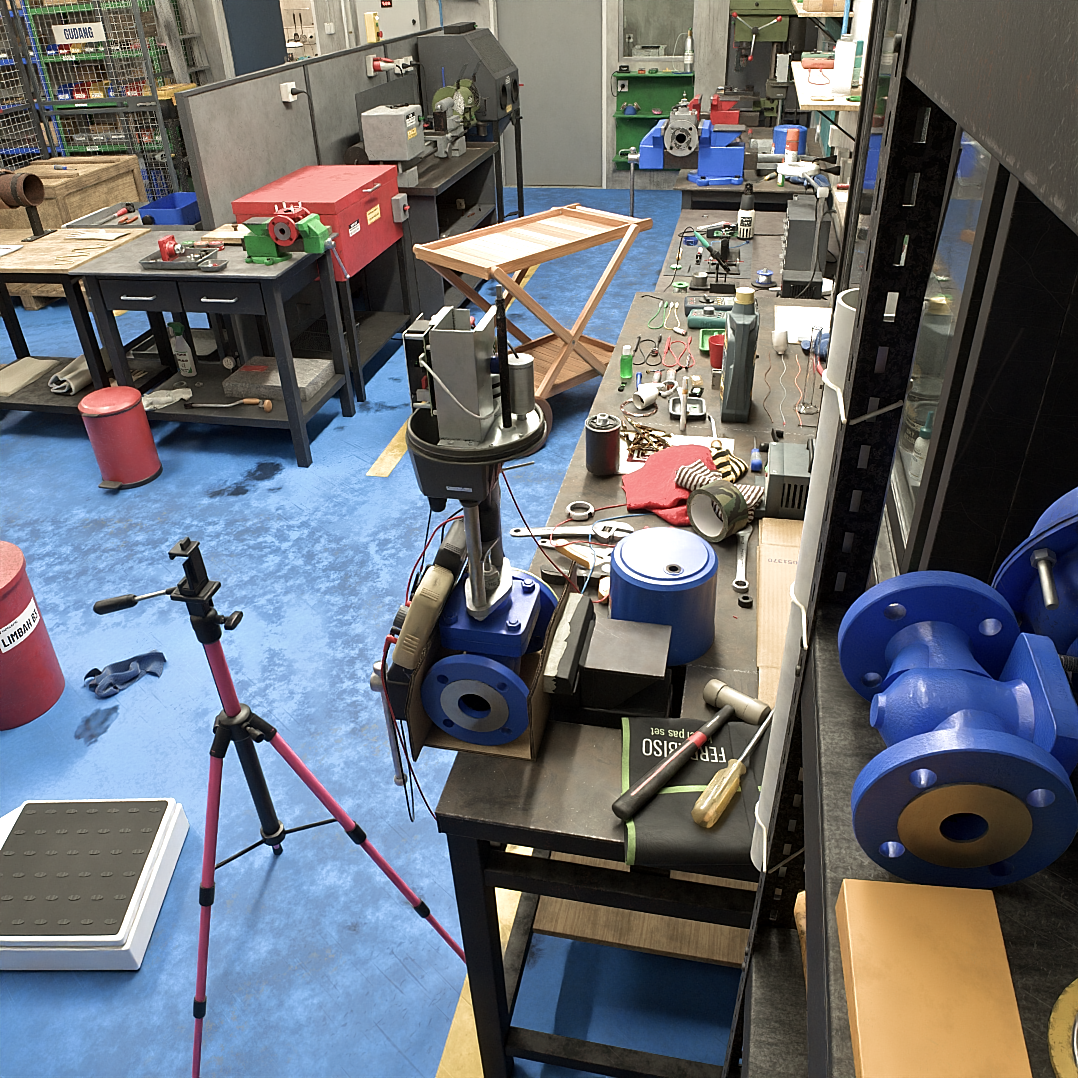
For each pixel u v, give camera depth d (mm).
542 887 1303
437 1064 1732
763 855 880
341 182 4140
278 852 2154
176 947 1958
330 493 3614
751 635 1528
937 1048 410
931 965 439
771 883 933
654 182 7859
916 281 571
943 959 441
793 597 757
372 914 2019
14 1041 1777
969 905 461
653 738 1300
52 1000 1853
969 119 325
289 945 1958
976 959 439
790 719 781
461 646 1293
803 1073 837
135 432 3616
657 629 1399
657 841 1139
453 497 1154
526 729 1354
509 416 1122
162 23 7499
